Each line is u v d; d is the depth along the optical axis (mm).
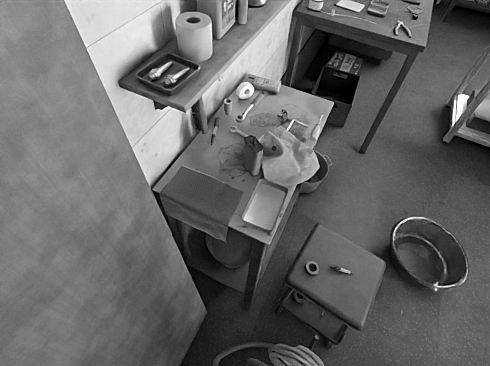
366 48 2910
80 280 620
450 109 2602
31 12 396
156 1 686
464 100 2449
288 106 1258
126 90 703
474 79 2923
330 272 1233
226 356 1361
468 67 3054
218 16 747
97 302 690
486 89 1944
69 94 479
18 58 398
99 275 669
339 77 2522
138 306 860
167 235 894
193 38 683
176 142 1021
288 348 901
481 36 3501
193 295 1230
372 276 1235
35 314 542
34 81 424
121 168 635
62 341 623
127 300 800
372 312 1522
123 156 630
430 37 3398
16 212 456
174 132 983
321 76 2578
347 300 1169
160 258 896
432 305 1564
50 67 439
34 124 442
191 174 1004
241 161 1055
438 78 2890
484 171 2177
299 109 1251
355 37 1665
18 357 535
